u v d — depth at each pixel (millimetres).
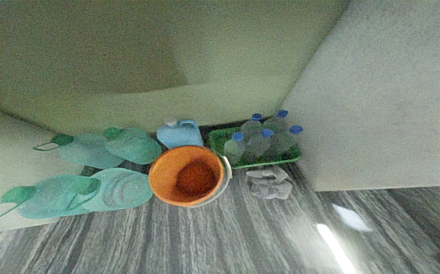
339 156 384
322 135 425
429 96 212
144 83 418
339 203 486
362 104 302
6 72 340
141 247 462
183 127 514
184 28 296
